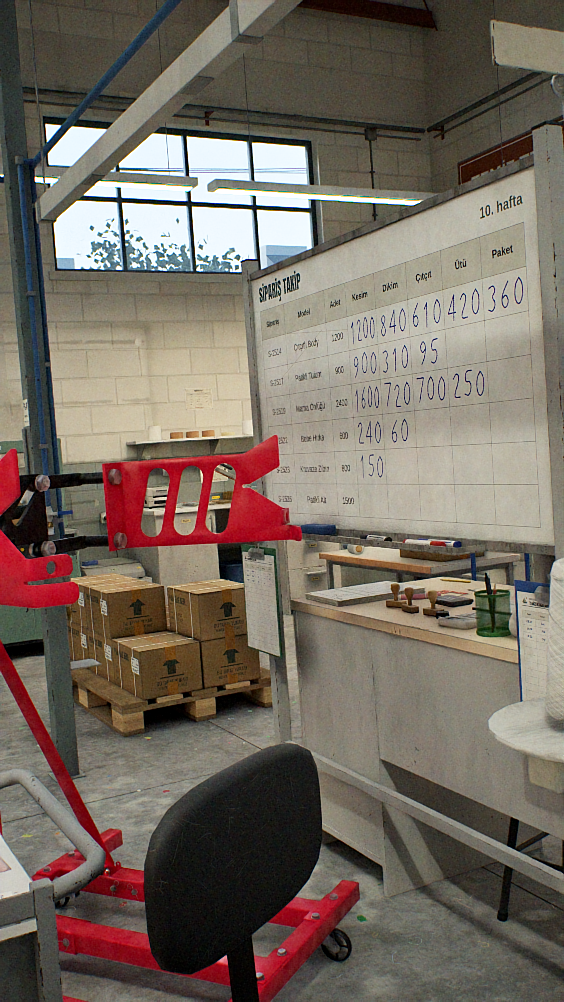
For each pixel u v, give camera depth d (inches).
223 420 297.05
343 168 314.72
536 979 87.02
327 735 113.30
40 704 198.40
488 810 110.56
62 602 66.23
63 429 274.58
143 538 103.15
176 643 177.16
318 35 309.54
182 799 42.22
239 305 298.76
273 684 118.81
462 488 84.10
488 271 78.72
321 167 310.99
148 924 40.25
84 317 276.73
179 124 288.66
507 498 79.14
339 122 309.64
